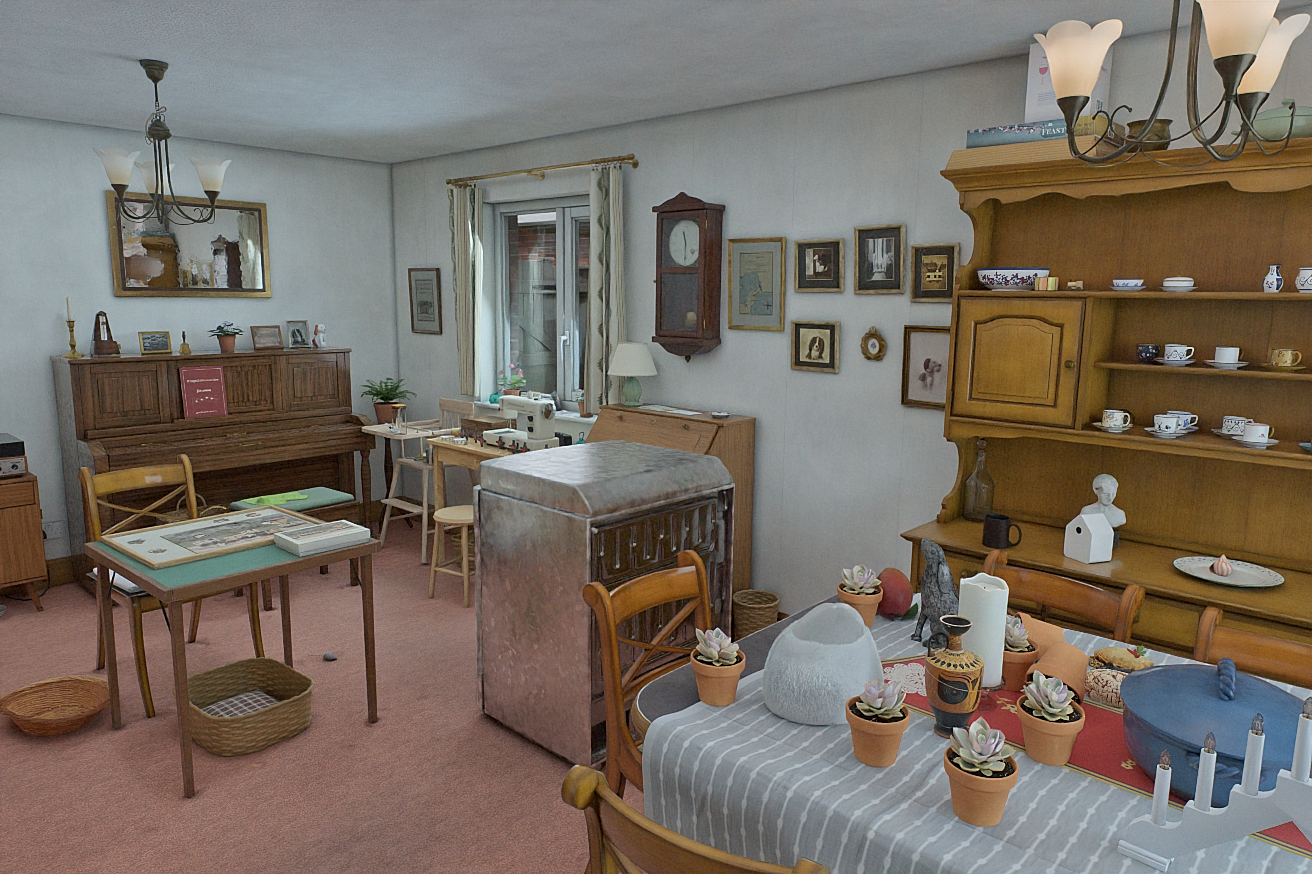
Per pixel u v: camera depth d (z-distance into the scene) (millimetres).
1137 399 2823
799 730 1615
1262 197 2541
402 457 5260
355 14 2619
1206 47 2612
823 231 3572
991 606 1655
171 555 2856
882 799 1396
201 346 4995
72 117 4268
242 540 3025
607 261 4312
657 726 1619
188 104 3933
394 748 3001
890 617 2169
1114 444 2646
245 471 4923
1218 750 1321
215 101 3863
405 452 5992
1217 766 1302
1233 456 2439
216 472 4798
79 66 3277
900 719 1491
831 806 1370
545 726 2938
